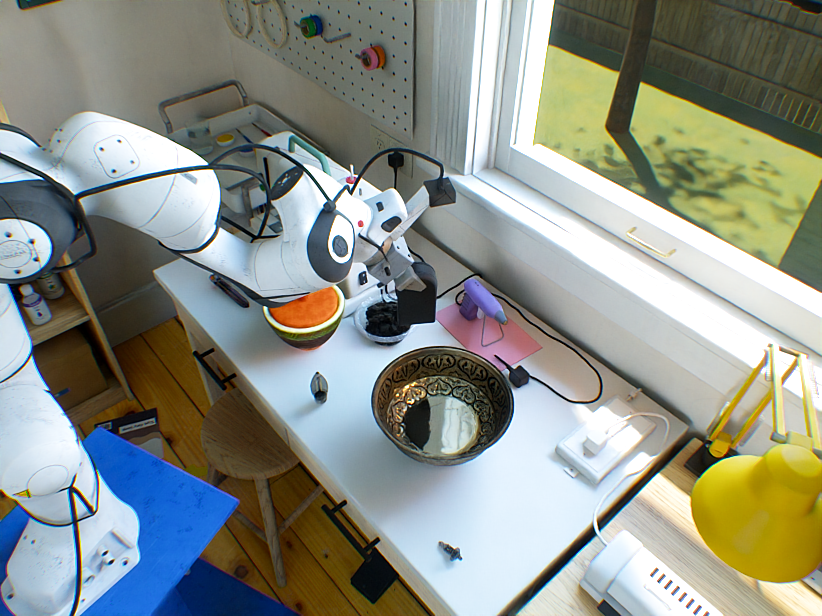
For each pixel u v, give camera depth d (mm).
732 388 1162
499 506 1143
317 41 1669
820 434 1063
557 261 1365
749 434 1105
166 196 712
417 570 1059
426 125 1521
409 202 1029
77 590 847
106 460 1185
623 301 1272
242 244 937
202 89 1966
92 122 664
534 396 1321
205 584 1775
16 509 1110
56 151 659
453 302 1518
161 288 2429
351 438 1242
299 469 2059
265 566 1829
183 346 2430
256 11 1836
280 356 1390
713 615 959
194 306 1496
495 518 1126
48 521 927
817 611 1027
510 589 1037
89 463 950
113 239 2205
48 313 1921
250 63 2057
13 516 1100
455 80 1353
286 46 1798
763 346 1101
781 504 646
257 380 1341
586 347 1446
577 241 1302
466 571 1058
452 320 1472
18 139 687
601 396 1323
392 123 1583
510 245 1459
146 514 1109
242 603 1740
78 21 1771
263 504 1618
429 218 1687
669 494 1180
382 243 1031
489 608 1015
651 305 1180
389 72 1500
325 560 1845
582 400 1315
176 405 2232
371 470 1192
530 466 1203
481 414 1223
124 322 2398
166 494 1138
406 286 1072
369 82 1578
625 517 1146
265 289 946
